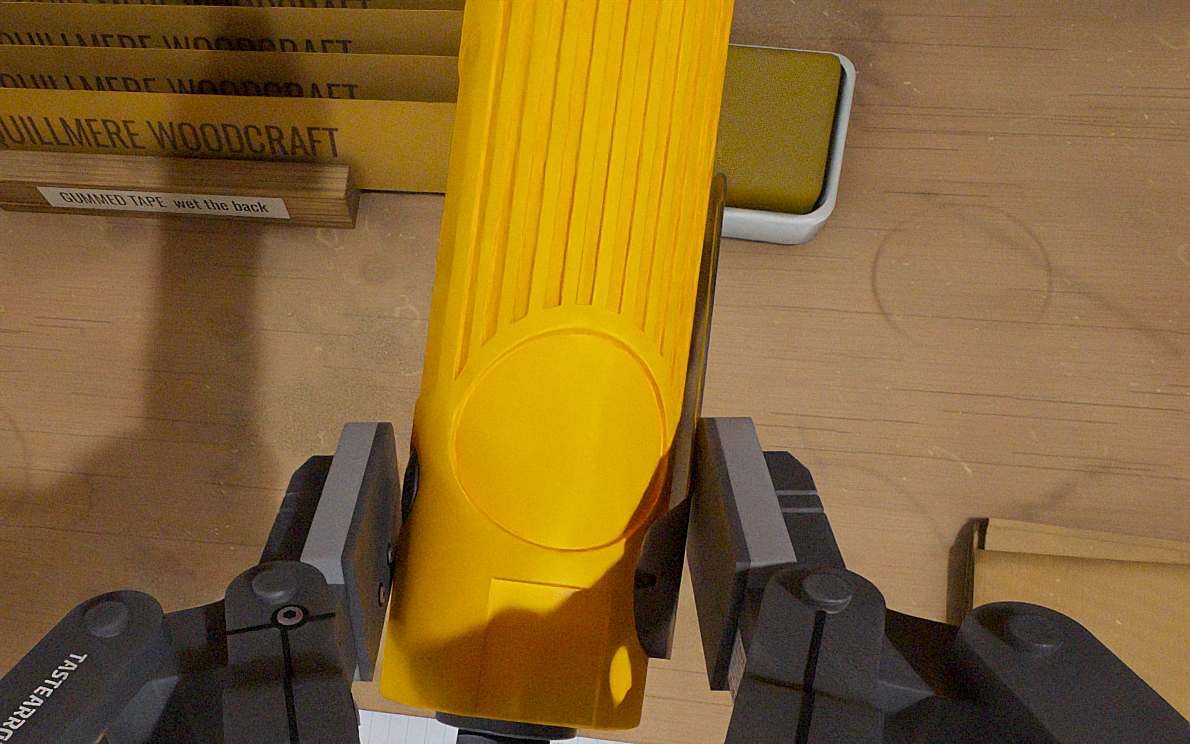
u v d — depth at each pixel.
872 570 0.394
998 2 0.424
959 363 0.402
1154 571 0.369
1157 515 0.383
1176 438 0.387
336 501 0.123
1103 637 0.368
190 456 0.439
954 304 0.406
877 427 0.402
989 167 0.413
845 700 0.089
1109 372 0.394
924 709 0.096
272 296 0.446
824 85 0.394
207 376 0.444
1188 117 0.406
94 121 0.427
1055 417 0.394
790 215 0.398
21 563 0.442
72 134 0.436
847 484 0.400
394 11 0.400
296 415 0.436
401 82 0.407
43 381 0.454
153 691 0.107
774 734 0.080
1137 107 0.409
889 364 0.406
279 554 0.122
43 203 0.458
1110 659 0.090
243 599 0.108
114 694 0.100
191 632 0.112
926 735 0.098
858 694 0.089
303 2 0.424
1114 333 0.396
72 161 0.438
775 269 0.418
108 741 0.116
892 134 0.421
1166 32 0.412
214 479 0.436
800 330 0.413
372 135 0.411
